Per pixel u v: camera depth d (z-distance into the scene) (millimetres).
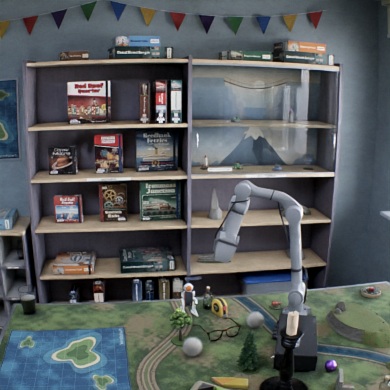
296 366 1514
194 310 1965
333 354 1622
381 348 1637
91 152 3405
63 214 3294
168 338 1755
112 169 3274
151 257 3419
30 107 3027
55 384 1426
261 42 3389
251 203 3693
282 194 1829
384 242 3639
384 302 2016
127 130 3404
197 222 3364
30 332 1741
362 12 3430
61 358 1582
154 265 3365
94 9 3149
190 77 3028
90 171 3337
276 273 3656
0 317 3380
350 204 3845
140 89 3053
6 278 3260
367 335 1678
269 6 3324
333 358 1596
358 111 3643
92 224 3288
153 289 3442
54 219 3392
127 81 3311
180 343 1713
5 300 3193
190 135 3129
